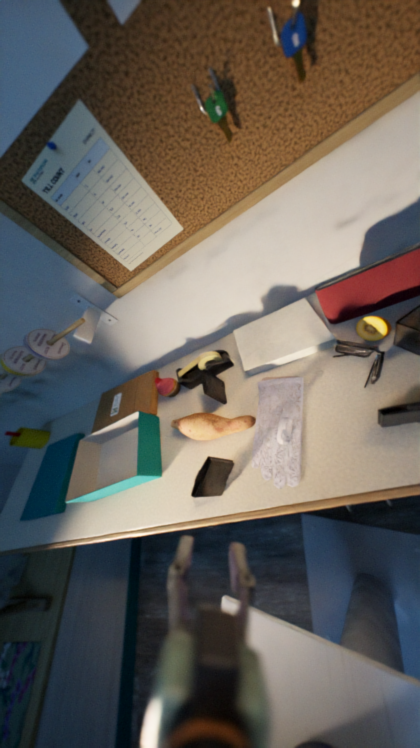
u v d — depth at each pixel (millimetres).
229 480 404
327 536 911
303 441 375
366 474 309
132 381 722
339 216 413
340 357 423
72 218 346
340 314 433
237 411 478
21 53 224
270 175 337
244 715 95
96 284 457
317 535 929
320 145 312
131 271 433
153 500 465
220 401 486
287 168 329
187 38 231
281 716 277
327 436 360
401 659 478
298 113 287
